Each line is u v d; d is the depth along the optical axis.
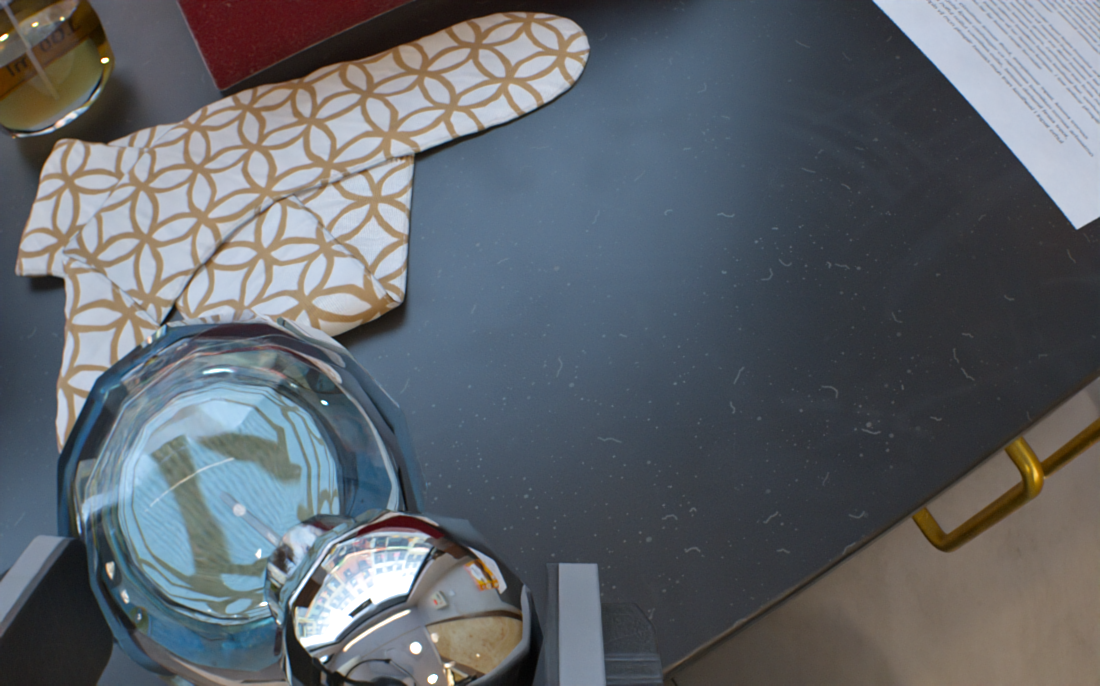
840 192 0.327
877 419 0.290
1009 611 0.825
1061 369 0.304
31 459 0.259
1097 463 0.897
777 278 0.309
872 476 0.282
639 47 0.350
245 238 0.297
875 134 0.340
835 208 0.323
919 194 0.330
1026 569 0.844
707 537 0.270
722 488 0.277
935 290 0.312
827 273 0.311
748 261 0.311
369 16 0.345
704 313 0.301
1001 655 0.807
